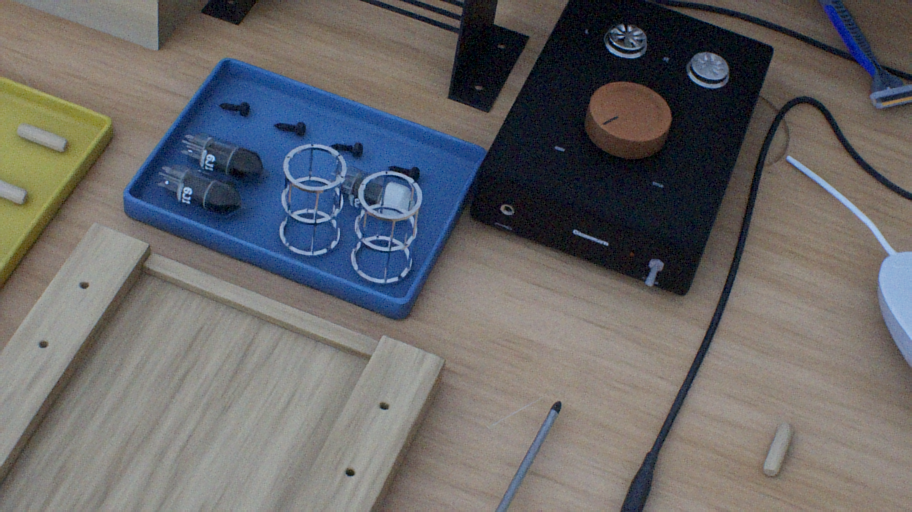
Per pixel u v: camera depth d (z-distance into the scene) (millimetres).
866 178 873
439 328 766
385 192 765
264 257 767
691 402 755
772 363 776
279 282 773
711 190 790
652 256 777
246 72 851
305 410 713
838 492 729
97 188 798
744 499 721
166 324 735
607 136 788
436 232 802
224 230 786
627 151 791
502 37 909
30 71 848
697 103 832
